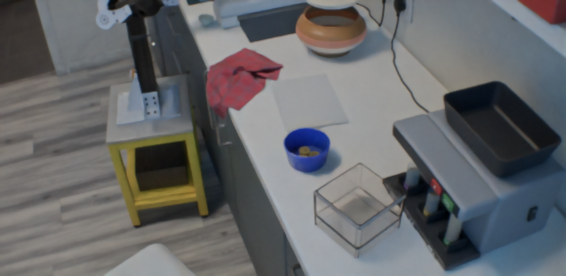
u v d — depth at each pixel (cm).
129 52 328.4
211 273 211.1
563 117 105.3
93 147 270.3
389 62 155.5
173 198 223.1
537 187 94.7
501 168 93.0
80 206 240.1
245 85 147.2
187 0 190.2
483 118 107.8
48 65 331.8
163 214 235.1
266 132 134.6
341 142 130.7
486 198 92.1
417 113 137.7
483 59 127.8
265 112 140.5
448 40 140.5
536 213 100.4
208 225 229.7
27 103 302.1
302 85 148.2
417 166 102.8
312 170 123.3
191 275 105.6
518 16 68.9
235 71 153.4
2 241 224.9
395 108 139.6
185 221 231.8
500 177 95.7
